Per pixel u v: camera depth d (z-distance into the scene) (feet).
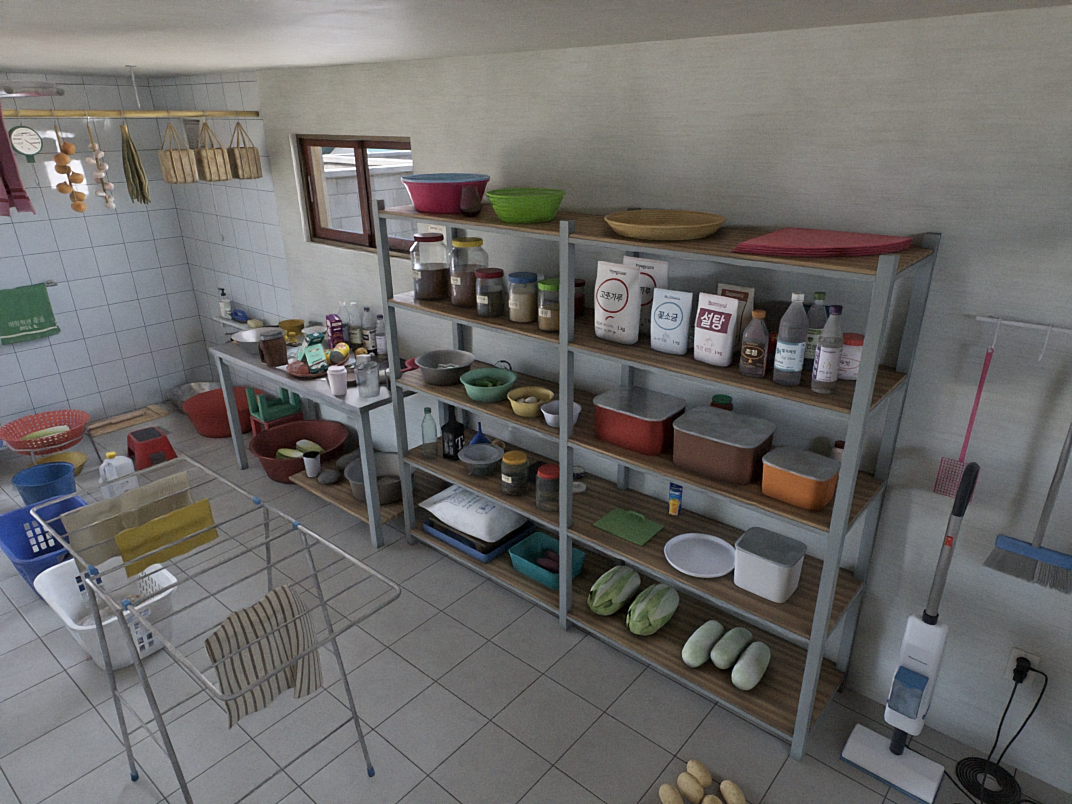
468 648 9.587
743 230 7.774
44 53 9.389
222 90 13.954
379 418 13.996
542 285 8.348
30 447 13.416
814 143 7.154
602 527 9.170
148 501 7.674
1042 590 7.086
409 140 11.151
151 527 6.956
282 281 14.763
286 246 14.234
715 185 7.966
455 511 10.952
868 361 6.025
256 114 13.360
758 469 7.684
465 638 9.769
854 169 6.990
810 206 7.368
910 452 7.490
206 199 15.771
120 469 13.241
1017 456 6.852
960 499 6.516
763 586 7.817
